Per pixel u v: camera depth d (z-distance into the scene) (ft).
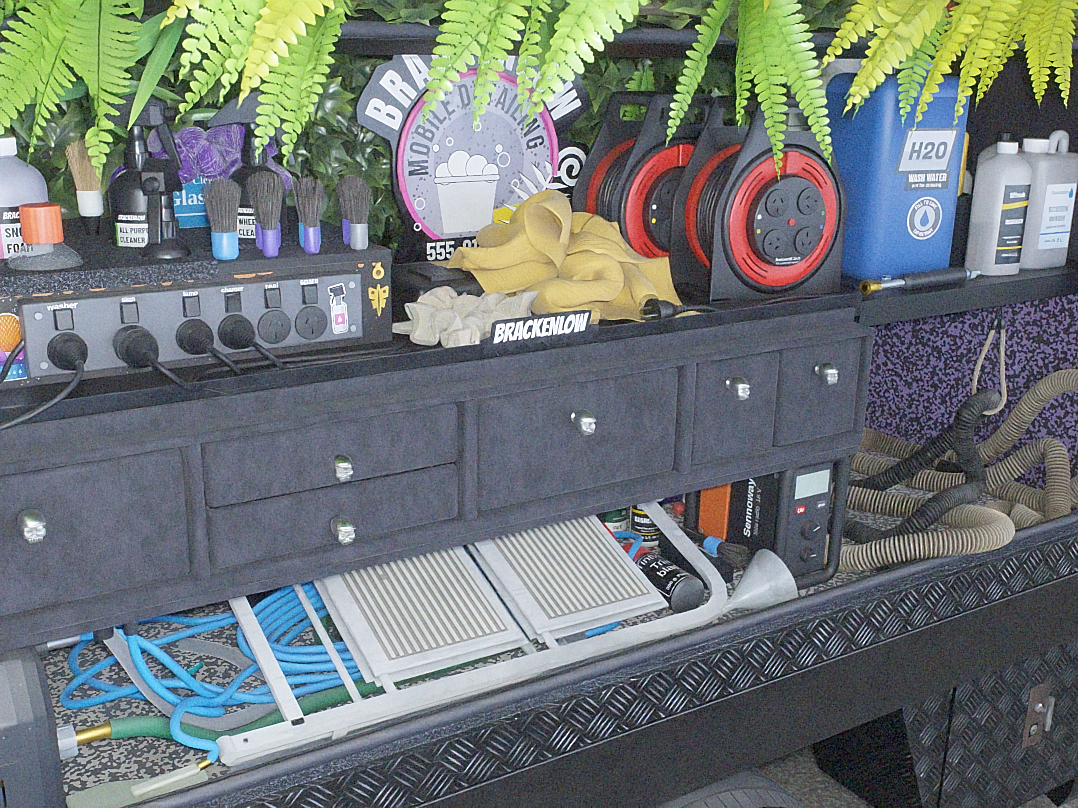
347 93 6.046
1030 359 7.941
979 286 6.651
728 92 7.463
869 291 6.299
